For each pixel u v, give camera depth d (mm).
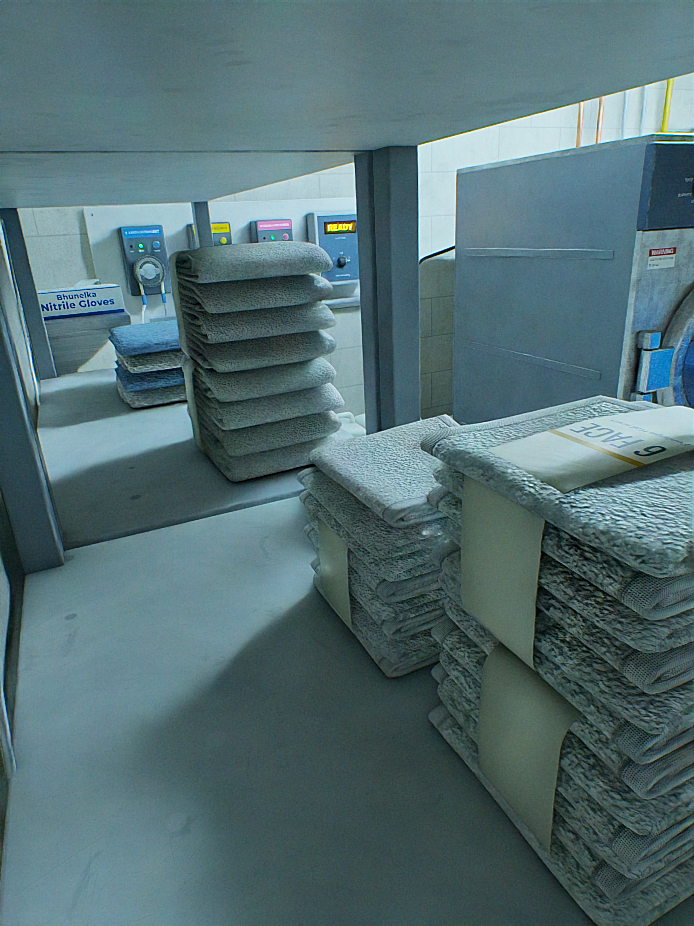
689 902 275
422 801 330
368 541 384
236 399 724
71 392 1264
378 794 335
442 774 345
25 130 408
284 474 780
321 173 2760
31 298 1335
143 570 574
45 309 1446
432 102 390
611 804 243
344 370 3126
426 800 330
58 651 467
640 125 3389
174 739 379
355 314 3052
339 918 276
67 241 2421
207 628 484
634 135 3432
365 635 449
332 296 2945
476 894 283
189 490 747
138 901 288
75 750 375
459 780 341
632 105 3362
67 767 363
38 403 1177
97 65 265
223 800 337
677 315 1980
